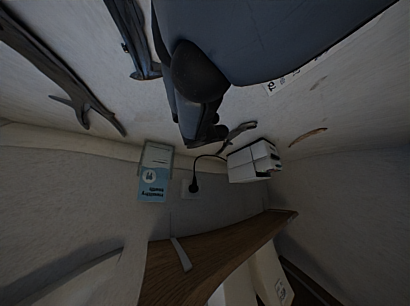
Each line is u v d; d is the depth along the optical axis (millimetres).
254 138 312
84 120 198
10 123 225
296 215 459
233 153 403
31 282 181
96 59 106
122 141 328
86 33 92
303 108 175
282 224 349
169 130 275
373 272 383
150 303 131
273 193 680
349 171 413
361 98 164
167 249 224
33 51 103
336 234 418
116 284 207
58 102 166
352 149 398
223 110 206
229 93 165
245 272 252
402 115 214
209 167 495
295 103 165
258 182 697
